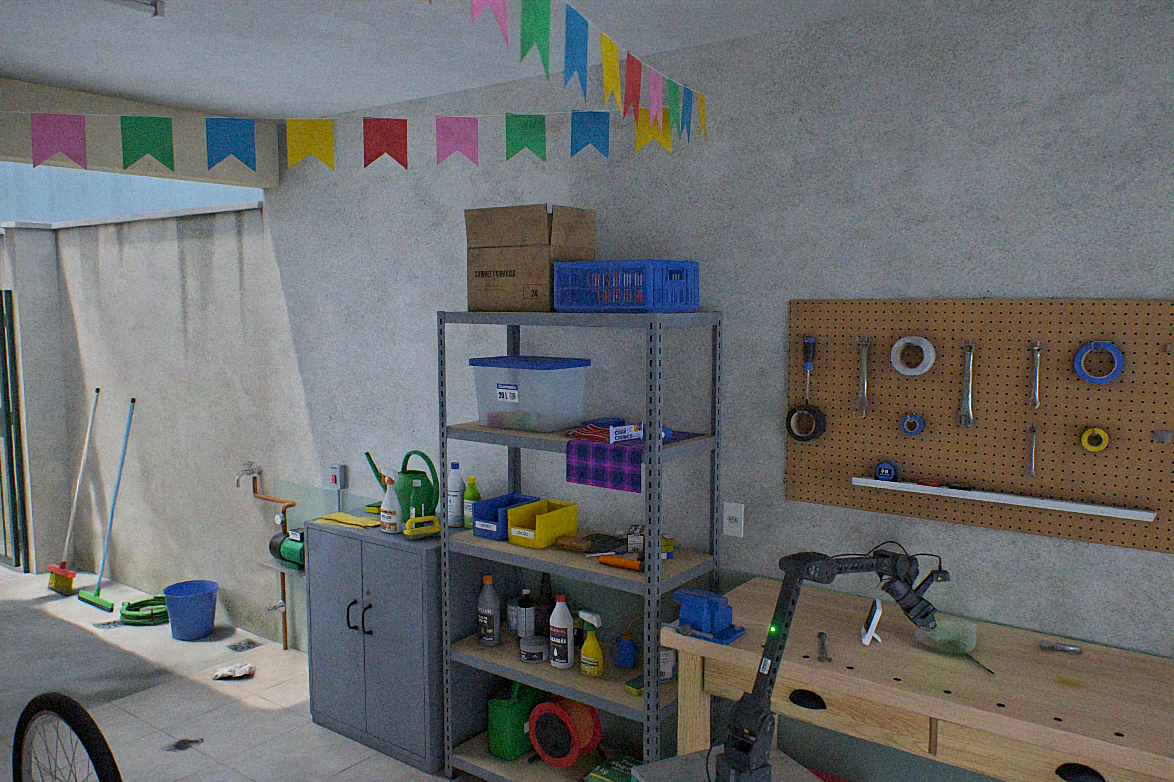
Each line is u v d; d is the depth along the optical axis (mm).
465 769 3465
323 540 3824
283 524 4603
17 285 5917
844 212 2849
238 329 4887
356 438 4370
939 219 2680
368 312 4241
